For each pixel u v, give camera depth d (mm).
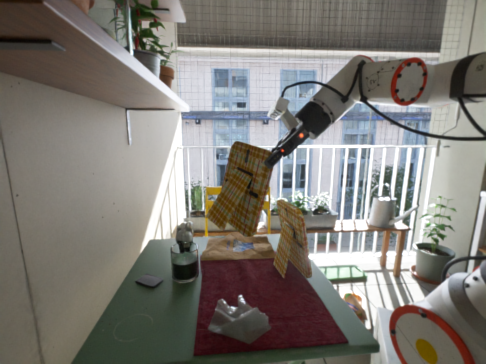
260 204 569
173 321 567
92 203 684
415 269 2162
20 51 307
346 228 1956
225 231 1890
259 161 576
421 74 442
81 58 334
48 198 514
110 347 497
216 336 519
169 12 885
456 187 2035
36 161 482
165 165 1545
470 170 1917
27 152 460
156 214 1325
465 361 298
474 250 1545
